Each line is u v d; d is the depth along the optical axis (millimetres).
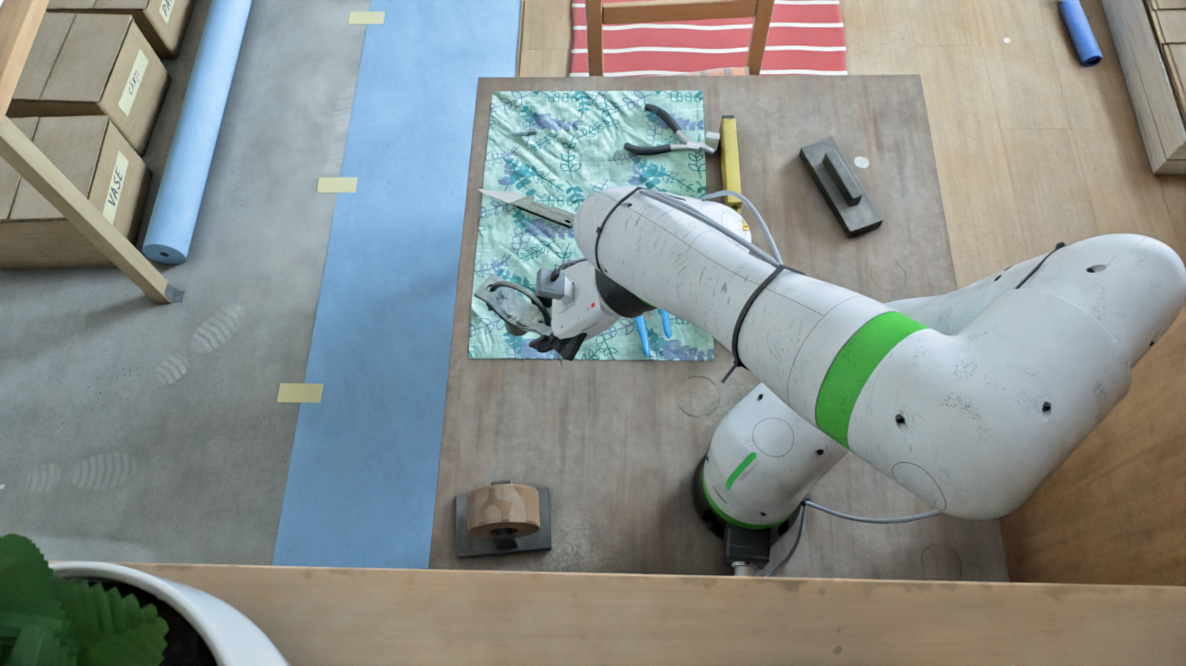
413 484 2071
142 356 2249
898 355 695
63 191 1863
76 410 2192
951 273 1400
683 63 2565
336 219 2400
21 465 2136
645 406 1326
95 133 2249
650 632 408
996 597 408
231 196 2450
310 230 2390
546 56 2606
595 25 1820
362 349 2228
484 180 1515
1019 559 1267
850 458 1278
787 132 1532
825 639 404
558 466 1292
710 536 1239
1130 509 990
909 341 702
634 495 1269
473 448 1310
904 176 1482
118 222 2306
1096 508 1061
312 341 2243
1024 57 2526
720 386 1335
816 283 788
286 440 2134
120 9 2495
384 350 2224
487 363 1368
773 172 1497
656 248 886
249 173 2481
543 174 1515
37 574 252
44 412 2194
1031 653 397
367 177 2455
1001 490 642
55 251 2285
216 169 2492
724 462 1045
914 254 1417
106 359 2249
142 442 2148
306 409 2164
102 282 2348
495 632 411
